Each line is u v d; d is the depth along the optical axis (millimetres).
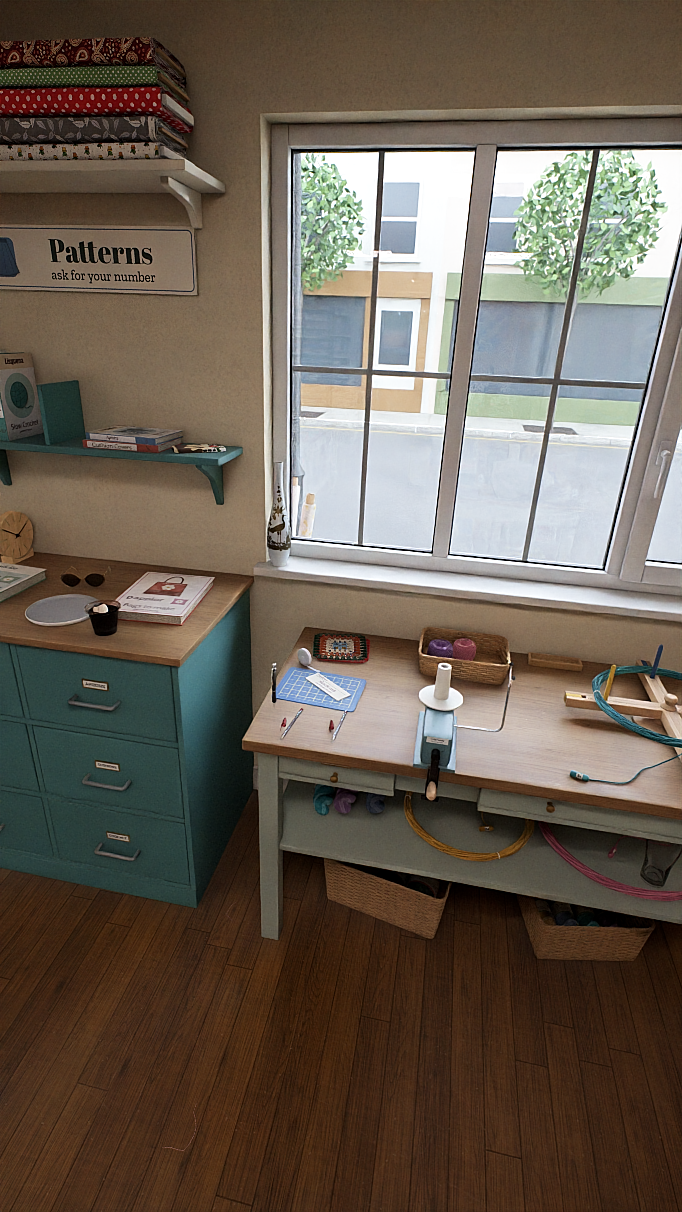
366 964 1794
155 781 1753
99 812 1853
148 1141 1389
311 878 2067
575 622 1923
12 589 1847
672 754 1532
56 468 2064
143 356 1853
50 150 1454
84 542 2160
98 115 1425
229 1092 1483
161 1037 1591
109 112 1405
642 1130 1442
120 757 1742
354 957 1813
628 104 1399
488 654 1962
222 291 1733
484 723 1625
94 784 1752
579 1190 1336
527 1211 1301
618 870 1668
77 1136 1392
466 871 1647
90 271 1771
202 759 1832
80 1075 1505
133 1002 1670
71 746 1763
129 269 1747
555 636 1955
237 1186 1322
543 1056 1582
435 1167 1364
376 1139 1407
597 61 1380
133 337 1835
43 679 1680
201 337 1796
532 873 1649
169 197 1663
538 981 1766
